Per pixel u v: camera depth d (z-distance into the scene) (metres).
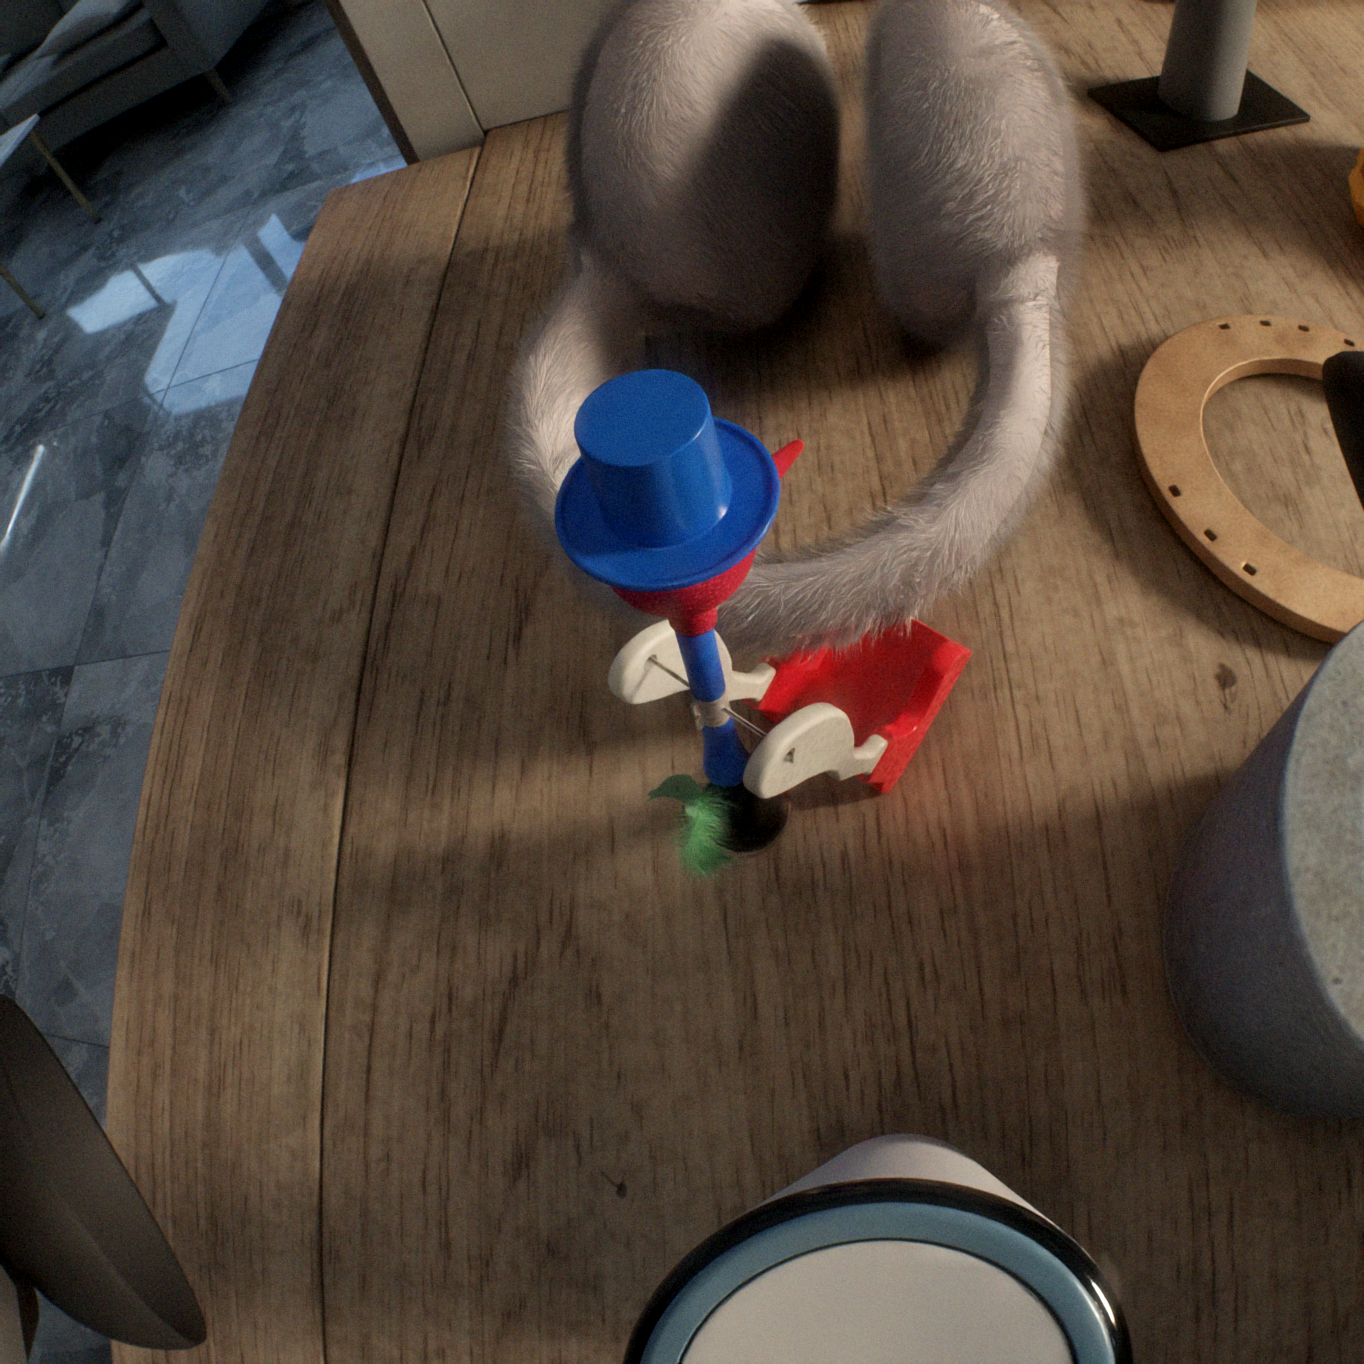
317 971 0.261
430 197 0.423
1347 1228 0.173
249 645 0.319
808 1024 0.230
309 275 0.416
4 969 1.135
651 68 0.219
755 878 0.250
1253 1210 0.183
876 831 0.249
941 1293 0.069
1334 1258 0.170
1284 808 0.143
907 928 0.236
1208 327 0.285
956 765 0.252
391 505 0.335
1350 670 0.150
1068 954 0.224
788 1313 0.071
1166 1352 0.171
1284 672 0.242
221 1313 0.216
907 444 0.300
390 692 0.298
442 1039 0.246
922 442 0.299
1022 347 0.218
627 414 0.122
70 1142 0.083
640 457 0.117
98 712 1.298
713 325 0.306
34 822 1.237
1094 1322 0.064
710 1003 0.237
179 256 1.865
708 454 0.122
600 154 0.238
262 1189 0.233
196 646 0.325
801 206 0.292
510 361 0.353
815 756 0.188
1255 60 0.373
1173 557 0.264
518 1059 0.240
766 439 0.311
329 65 2.202
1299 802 0.143
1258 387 0.284
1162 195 0.333
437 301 0.383
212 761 0.301
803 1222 0.074
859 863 0.246
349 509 0.337
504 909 0.259
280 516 0.344
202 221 1.918
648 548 0.131
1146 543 0.268
